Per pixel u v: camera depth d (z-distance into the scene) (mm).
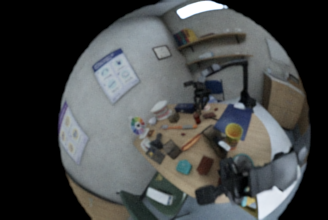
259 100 1002
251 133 361
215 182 299
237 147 359
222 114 554
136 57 580
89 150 366
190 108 677
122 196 318
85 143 322
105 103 493
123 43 327
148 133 747
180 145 531
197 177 351
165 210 435
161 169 459
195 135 494
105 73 370
